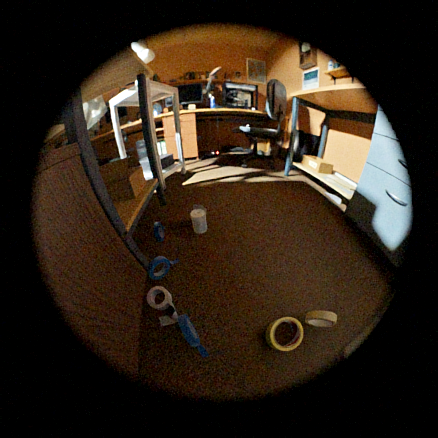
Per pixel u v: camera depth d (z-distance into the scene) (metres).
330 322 0.208
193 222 0.577
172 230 0.630
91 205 0.161
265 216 0.703
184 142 1.582
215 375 0.169
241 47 1.145
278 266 0.450
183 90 1.413
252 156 1.456
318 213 0.709
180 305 0.342
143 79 0.349
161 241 0.548
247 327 0.284
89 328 0.084
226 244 0.555
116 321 0.147
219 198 0.868
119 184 0.435
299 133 1.389
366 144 0.572
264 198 0.860
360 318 0.198
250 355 0.213
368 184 0.394
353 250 0.443
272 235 0.586
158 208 0.794
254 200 0.840
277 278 0.410
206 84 1.573
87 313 0.095
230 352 0.225
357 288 0.292
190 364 0.192
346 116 0.624
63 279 0.078
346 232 0.550
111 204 0.277
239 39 0.962
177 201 0.855
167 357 0.201
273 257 0.487
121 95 0.531
